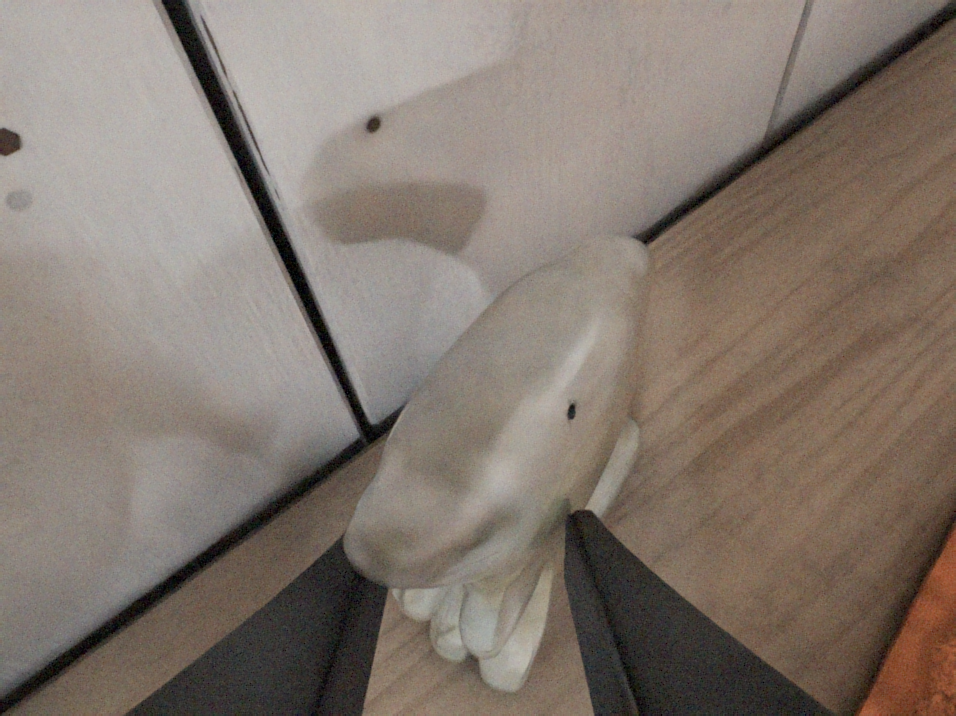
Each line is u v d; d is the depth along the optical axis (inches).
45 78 3.95
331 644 3.34
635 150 8.37
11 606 6.49
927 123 10.12
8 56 3.77
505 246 7.91
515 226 7.79
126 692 6.96
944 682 6.31
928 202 9.37
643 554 7.26
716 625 3.45
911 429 7.74
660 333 8.63
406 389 8.50
